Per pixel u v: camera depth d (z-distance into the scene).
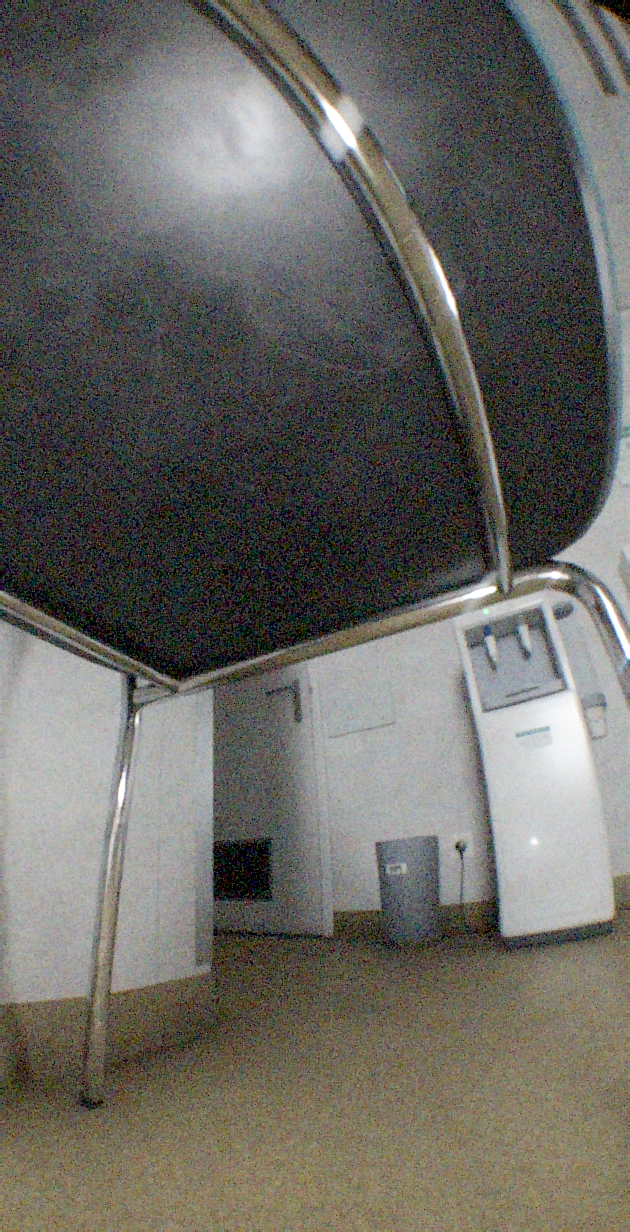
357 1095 0.335
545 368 0.127
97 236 0.097
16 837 0.456
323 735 1.861
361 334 0.132
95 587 0.284
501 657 1.218
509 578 0.239
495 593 0.256
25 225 0.089
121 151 0.070
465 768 1.440
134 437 0.180
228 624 0.327
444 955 0.950
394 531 0.233
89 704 0.592
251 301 0.123
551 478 0.181
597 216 0.060
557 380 0.130
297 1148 0.249
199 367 0.149
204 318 0.129
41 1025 0.392
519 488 0.191
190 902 0.637
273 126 0.062
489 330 0.119
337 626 0.319
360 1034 0.518
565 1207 0.085
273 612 0.312
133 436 0.179
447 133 0.053
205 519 0.229
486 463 0.163
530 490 0.191
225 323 0.131
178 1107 0.332
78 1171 0.204
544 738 0.970
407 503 0.212
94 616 0.315
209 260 0.108
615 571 1.223
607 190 0.656
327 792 1.760
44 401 0.158
